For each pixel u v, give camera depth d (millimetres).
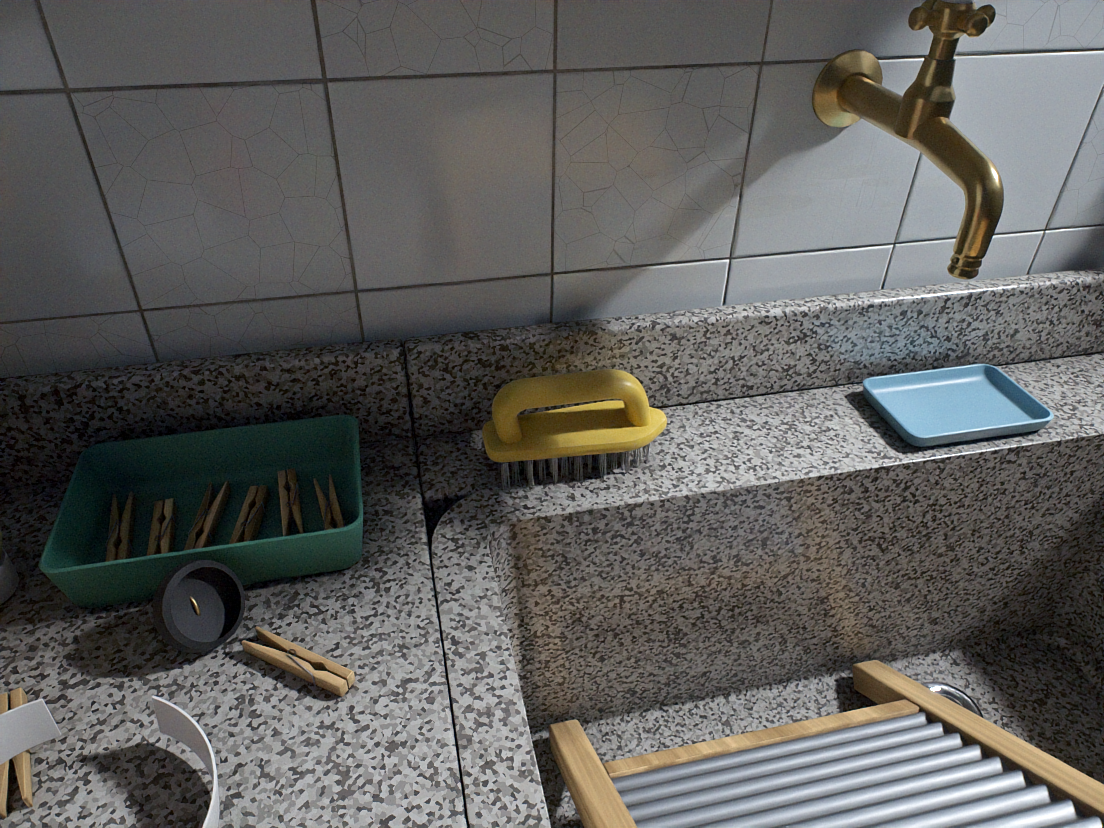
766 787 582
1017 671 790
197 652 468
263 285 575
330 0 479
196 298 569
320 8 481
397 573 531
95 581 482
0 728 400
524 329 623
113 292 553
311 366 586
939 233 683
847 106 570
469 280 611
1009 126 637
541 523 582
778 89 575
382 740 434
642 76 548
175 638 454
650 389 671
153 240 539
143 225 532
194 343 589
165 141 505
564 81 538
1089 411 693
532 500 590
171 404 578
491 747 432
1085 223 713
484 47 514
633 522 602
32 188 503
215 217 539
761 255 658
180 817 399
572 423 608
